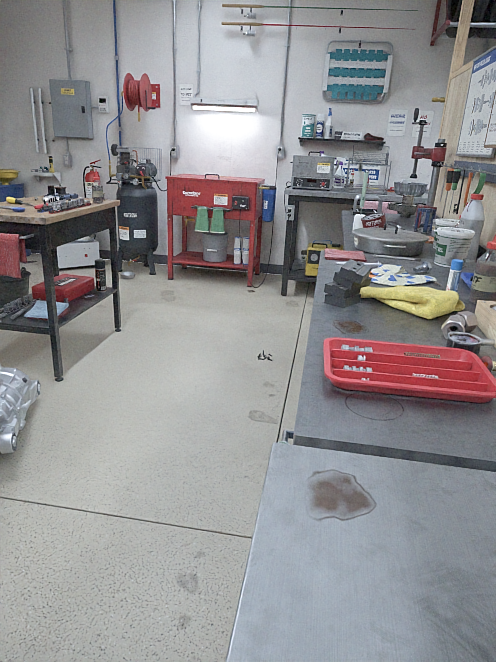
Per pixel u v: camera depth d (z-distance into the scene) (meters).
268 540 0.435
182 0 4.287
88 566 1.502
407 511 0.478
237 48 4.349
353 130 4.428
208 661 1.246
